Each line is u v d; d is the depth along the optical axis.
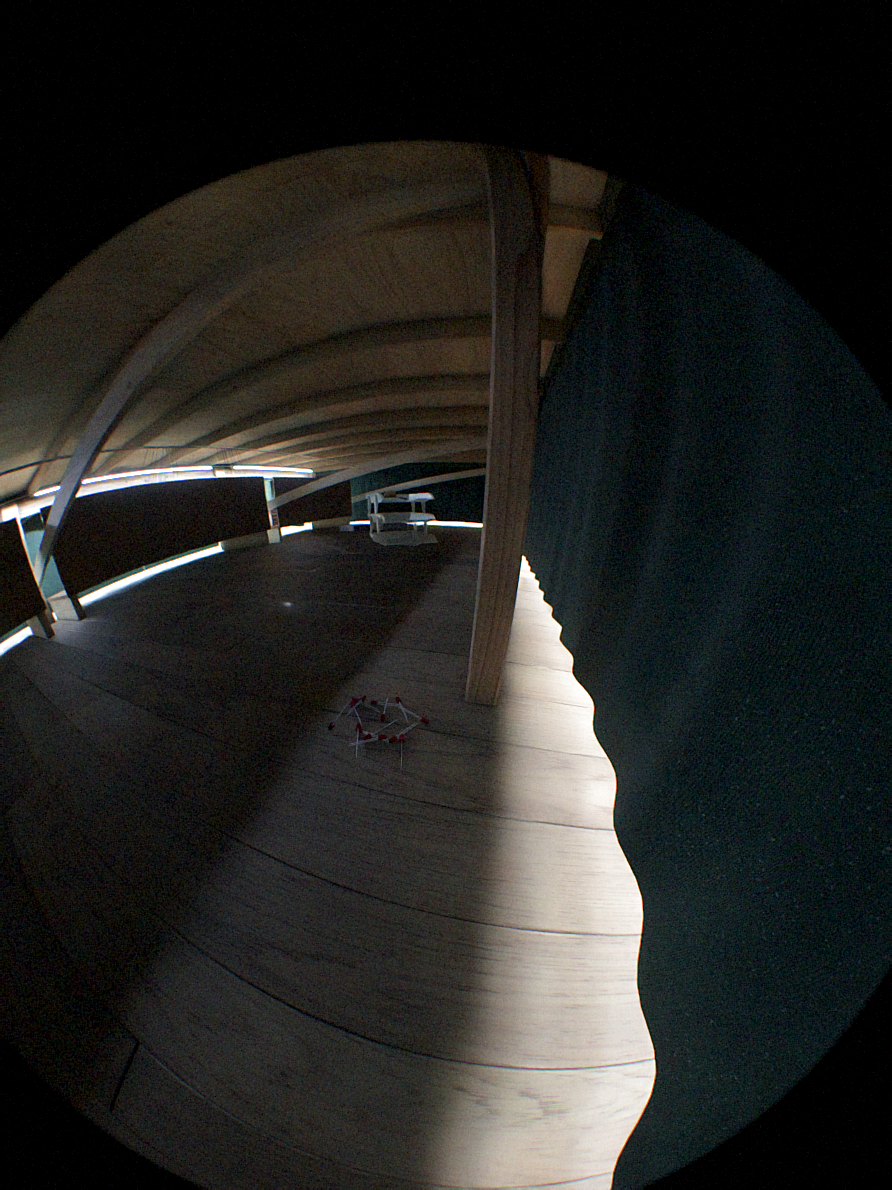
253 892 0.152
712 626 0.106
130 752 0.240
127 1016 0.059
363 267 0.209
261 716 0.302
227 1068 0.059
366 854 0.184
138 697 0.324
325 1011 0.099
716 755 0.089
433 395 0.906
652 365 0.108
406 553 1.167
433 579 0.785
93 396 0.264
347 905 0.153
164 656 0.428
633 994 0.093
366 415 1.128
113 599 0.946
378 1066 0.077
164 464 1.081
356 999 0.107
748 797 0.070
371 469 1.423
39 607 0.528
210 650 0.442
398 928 0.143
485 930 0.141
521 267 0.077
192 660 0.413
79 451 0.242
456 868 0.177
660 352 0.095
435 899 0.159
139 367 0.159
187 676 0.371
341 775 0.242
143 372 0.166
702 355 0.058
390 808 0.217
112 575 0.812
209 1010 0.084
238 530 1.465
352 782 0.236
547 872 0.170
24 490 0.450
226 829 0.188
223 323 0.276
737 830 0.072
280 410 0.873
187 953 0.108
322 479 1.508
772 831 0.055
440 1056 0.082
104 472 0.772
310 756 0.258
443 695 0.339
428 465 2.476
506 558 0.226
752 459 0.062
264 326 0.336
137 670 0.388
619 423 0.191
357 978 0.117
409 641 0.455
